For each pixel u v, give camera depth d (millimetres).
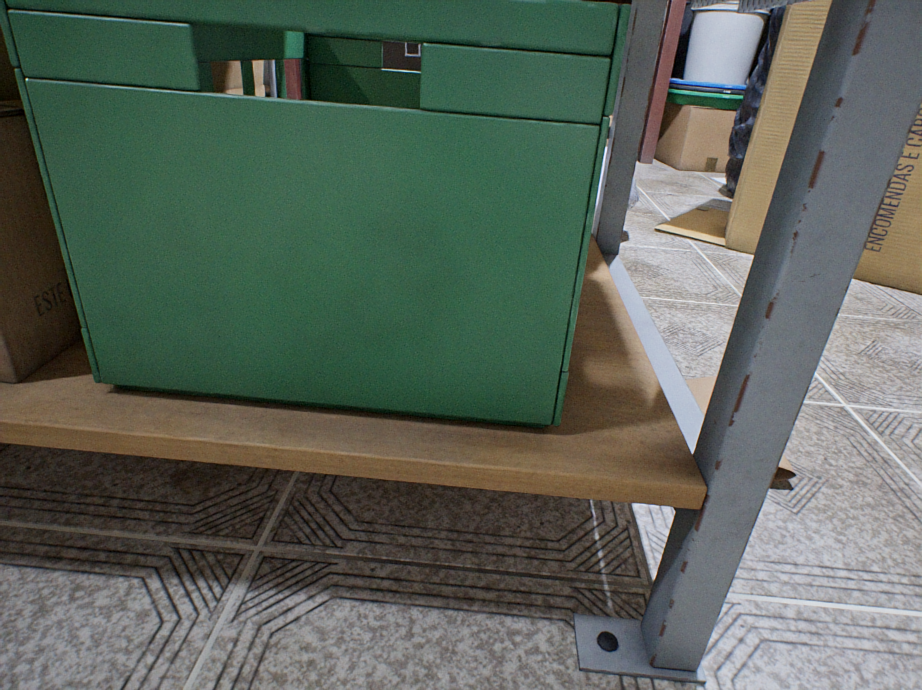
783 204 276
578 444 361
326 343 345
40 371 391
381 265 320
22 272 372
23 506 505
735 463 324
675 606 378
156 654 395
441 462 337
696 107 2279
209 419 356
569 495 341
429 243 313
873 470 641
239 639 409
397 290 327
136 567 457
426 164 294
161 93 286
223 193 307
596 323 528
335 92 706
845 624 457
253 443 339
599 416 391
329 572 466
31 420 343
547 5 260
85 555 464
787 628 450
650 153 2455
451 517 530
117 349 355
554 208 301
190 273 329
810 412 742
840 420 730
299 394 362
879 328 1012
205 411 364
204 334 347
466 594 457
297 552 483
